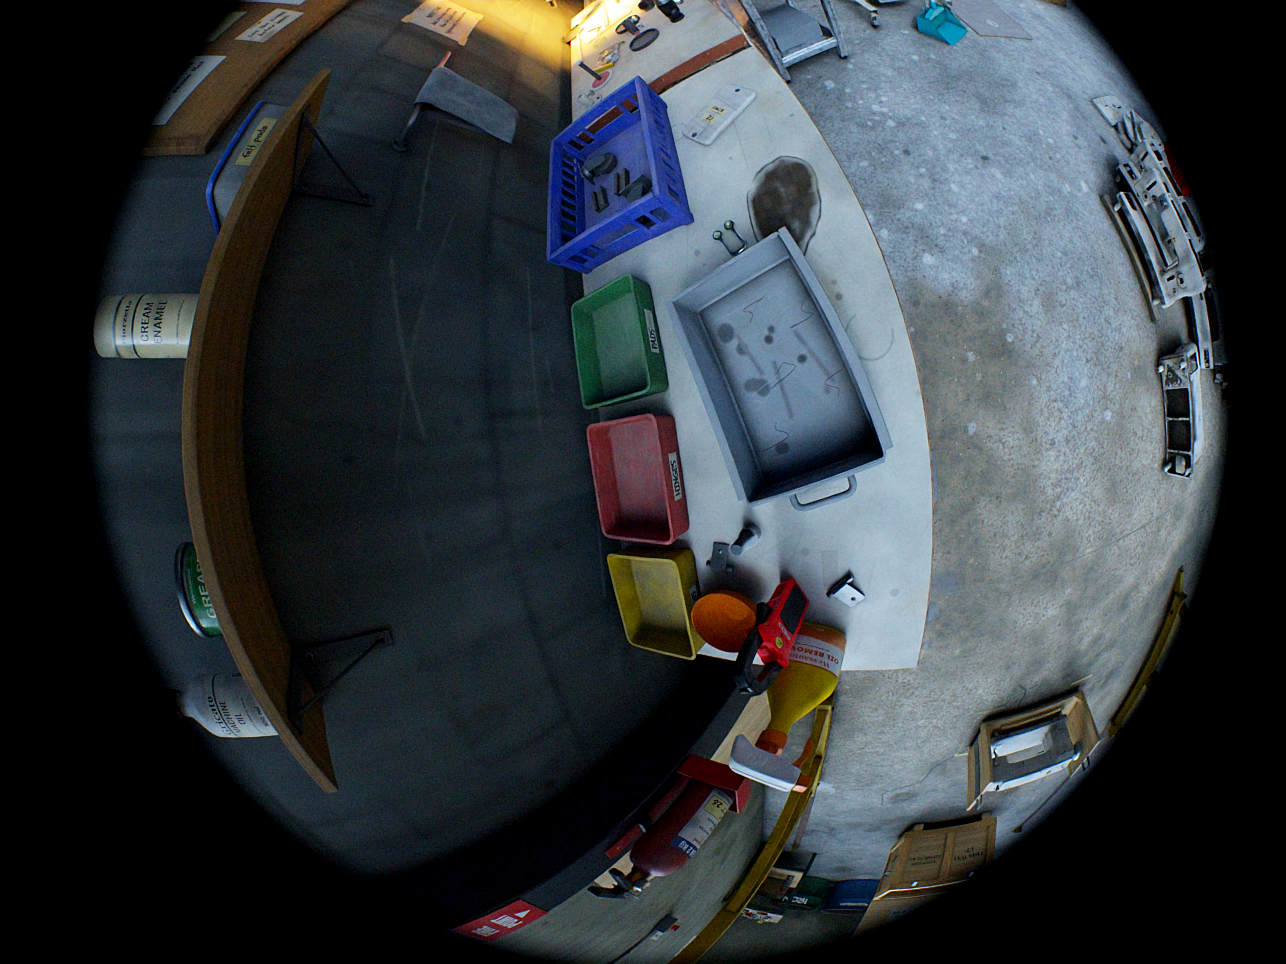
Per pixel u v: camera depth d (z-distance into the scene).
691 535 0.516
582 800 0.295
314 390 0.258
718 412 0.418
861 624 0.342
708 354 0.473
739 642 0.421
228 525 0.095
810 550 0.401
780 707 0.245
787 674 0.291
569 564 0.535
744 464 0.418
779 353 0.432
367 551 0.275
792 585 0.392
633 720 0.524
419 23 0.303
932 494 0.307
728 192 0.471
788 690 0.266
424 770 0.174
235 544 0.098
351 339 0.308
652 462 0.558
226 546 0.081
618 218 0.473
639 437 0.574
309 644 0.158
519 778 0.275
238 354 0.149
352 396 0.303
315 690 0.129
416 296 0.397
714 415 0.413
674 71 0.537
